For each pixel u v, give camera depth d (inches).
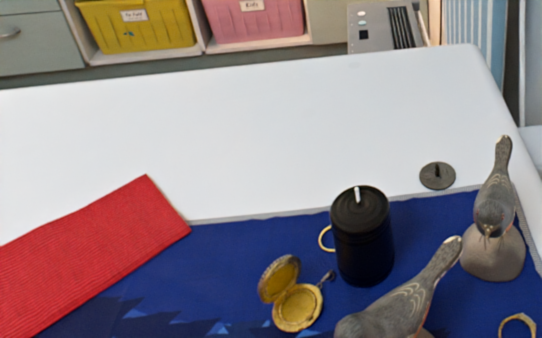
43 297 11.29
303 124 16.75
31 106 17.84
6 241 12.82
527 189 14.11
